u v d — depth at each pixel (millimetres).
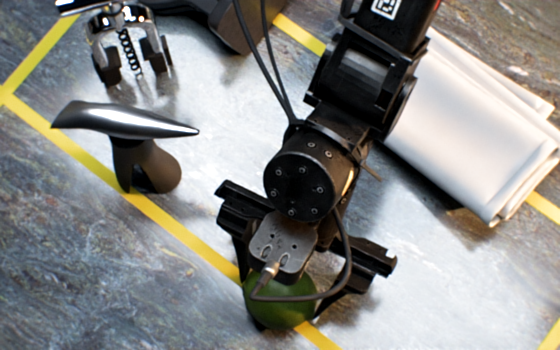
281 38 1145
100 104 948
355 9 1152
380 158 1107
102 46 1035
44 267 1083
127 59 1141
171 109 1125
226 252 1084
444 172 1041
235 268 1079
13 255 1086
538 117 1066
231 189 991
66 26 1152
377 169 1104
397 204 1094
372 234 1086
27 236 1091
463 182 1032
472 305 1065
